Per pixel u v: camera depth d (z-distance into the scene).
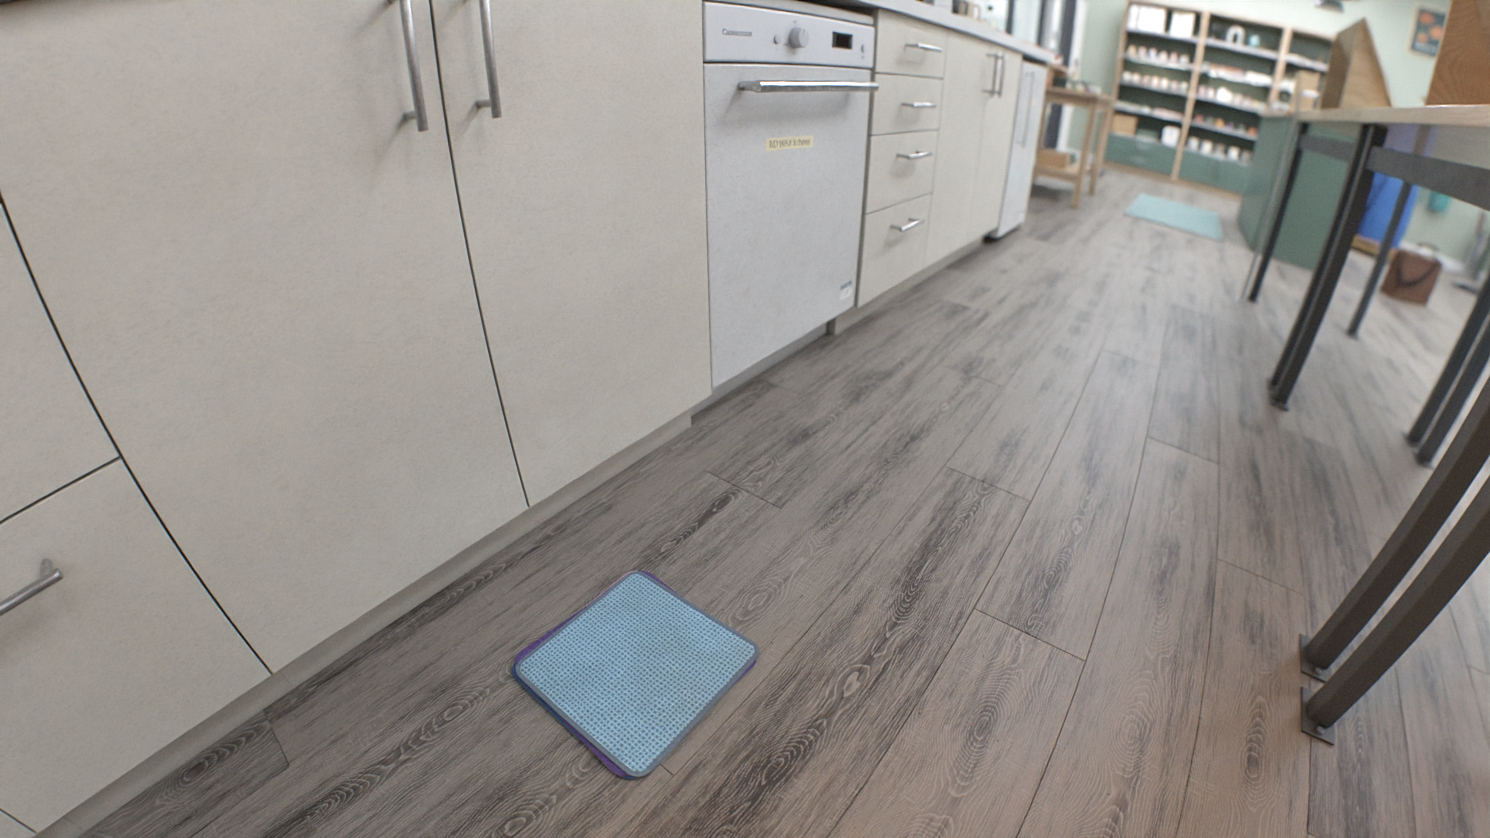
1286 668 0.712
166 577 0.484
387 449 0.679
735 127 0.981
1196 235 3.218
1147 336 1.765
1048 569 0.930
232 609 0.558
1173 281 2.312
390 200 0.575
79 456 0.386
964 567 0.942
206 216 0.427
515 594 0.892
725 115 0.951
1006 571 0.931
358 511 0.670
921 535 1.009
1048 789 0.619
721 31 0.860
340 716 0.683
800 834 0.596
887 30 1.233
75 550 0.396
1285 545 0.937
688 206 0.957
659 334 1.017
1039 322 1.818
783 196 1.167
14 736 0.352
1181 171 5.266
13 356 0.316
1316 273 1.279
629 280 0.916
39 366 0.338
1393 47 3.456
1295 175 1.845
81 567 0.404
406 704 0.713
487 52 0.555
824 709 0.735
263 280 0.494
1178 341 1.744
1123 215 3.489
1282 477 1.118
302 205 0.500
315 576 0.642
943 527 1.024
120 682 0.453
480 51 0.584
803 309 1.388
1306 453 1.197
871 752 0.680
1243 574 0.886
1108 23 5.220
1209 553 0.936
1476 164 0.942
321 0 0.428
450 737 0.679
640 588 0.900
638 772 0.651
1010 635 0.822
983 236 2.708
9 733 0.348
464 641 0.810
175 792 0.542
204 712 0.546
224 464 0.515
